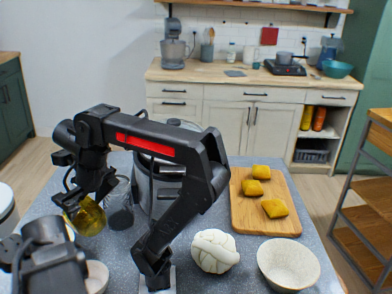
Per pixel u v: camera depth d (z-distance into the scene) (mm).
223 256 723
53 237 410
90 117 550
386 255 1688
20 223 888
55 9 2656
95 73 2942
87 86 3007
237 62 2785
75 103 3097
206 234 771
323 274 777
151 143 513
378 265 1859
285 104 2444
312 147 3058
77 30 2746
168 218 574
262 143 2631
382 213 1674
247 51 2656
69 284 286
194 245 765
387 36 2197
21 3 2630
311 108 2579
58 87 3015
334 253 2021
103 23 2716
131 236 866
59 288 281
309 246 861
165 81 2359
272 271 771
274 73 2427
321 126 2661
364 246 1997
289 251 784
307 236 895
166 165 802
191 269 777
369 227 1886
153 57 2861
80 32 2755
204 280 750
